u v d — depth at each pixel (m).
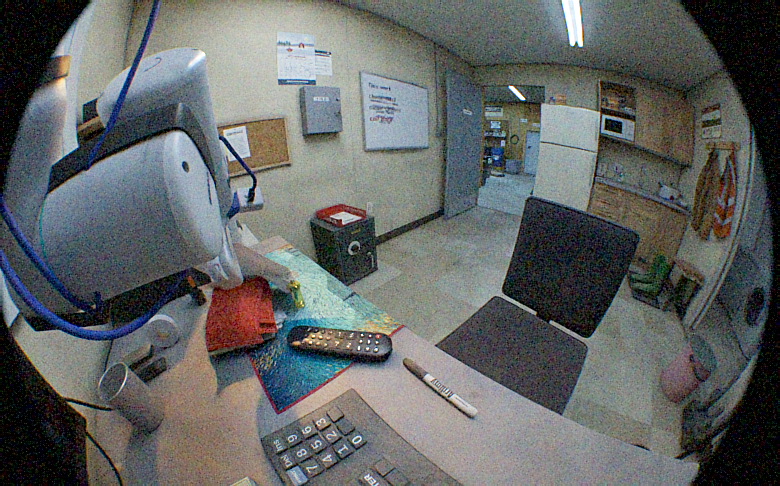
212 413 0.208
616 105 1.267
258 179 1.289
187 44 0.563
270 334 0.362
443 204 3.073
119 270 0.063
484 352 0.609
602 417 0.529
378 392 0.273
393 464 0.170
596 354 0.866
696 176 0.635
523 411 0.215
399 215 2.455
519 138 8.046
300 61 1.128
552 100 1.928
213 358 0.301
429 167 2.568
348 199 1.892
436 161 2.632
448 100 2.200
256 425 0.210
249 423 0.210
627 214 1.503
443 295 1.557
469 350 0.622
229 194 0.220
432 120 2.325
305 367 0.309
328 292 0.487
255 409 0.232
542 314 0.696
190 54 0.076
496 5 0.924
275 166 1.343
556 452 0.145
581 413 0.603
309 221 1.688
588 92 1.580
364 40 1.358
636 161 1.461
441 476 0.152
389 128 1.916
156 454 0.106
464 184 3.029
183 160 0.075
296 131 1.351
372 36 1.383
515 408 0.222
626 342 0.845
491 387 0.261
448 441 0.200
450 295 1.551
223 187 0.199
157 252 0.076
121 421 0.113
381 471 0.158
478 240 2.353
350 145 1.710
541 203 0.626
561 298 0.613
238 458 0.158
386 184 2.157
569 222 0.554
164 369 0.246
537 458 0.148
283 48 1.000
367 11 1.216
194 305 0.429
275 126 1.219
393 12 1.248
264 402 0.245
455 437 0.203
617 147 1.609
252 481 0.131
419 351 0.337
